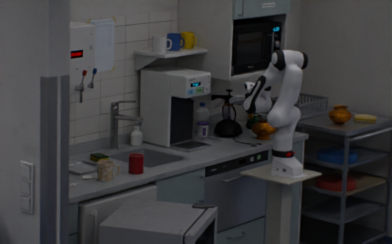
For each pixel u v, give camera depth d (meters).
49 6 4.437
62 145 4.618
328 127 6.888
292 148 6.745
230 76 6.423
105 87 6.213
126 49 6.299
